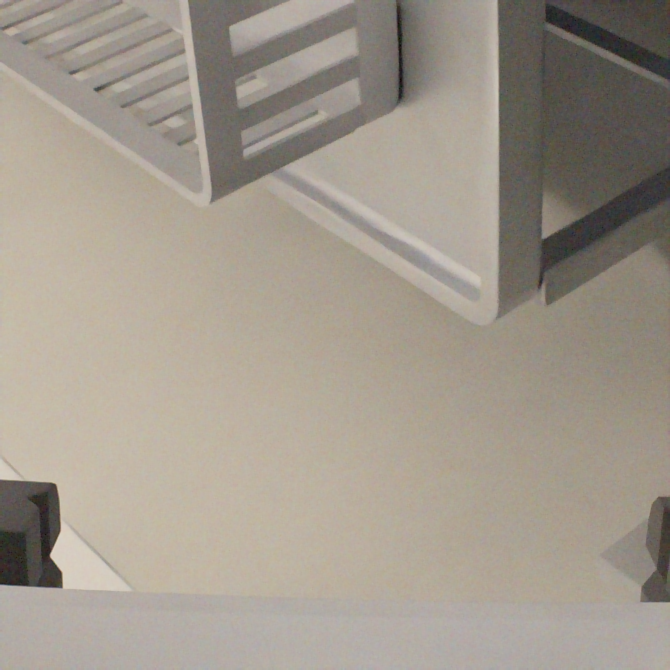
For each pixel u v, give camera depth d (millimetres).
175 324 886
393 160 749
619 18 1137
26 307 906
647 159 989
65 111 745
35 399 843
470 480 778
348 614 97
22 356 872
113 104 741
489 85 644
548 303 743
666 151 996
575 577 724
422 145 724
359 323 878
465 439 801
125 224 965
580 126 1023
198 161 697
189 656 90
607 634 95
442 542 747
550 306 880
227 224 959
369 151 761
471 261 737
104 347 874
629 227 758
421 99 707
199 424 821
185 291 909
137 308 900
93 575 184
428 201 742
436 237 751
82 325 890
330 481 783
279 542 753
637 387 823
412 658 91
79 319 895
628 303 878
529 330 865
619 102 1044
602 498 762
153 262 933
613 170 981
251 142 712
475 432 804
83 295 912
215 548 752
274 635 94
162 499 779
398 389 833
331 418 819
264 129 718
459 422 811
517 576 727
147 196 987
